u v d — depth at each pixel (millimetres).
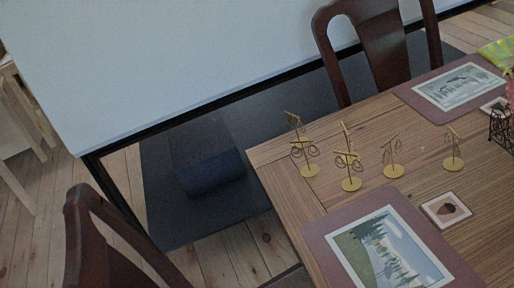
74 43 1135
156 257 957
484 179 858
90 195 820
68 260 639
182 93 1310
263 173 1082
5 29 1055
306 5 1280
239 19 1243
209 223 1757
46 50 1120
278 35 1304
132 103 1278
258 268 1792
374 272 759
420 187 896
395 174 944
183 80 1290
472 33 2866
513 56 808
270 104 2375
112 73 1212
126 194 2475
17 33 1071
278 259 1802
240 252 1891
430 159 954
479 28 2897
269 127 2198
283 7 1263
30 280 2092
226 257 1890
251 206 1770
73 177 2797
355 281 755
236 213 1761
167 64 1249
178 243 1711
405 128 1067
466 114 1041
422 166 944
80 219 719
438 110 1077
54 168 2972
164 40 1210
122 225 889
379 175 962
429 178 909
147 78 1252
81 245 668
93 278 638
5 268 2221
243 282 1754
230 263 1856
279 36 1307
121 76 1225
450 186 873
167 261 985
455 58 2236
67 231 699
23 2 1037
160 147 2337
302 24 1308
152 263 962
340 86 1252
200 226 1757
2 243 2419
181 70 1271
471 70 1178
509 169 857
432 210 827
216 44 1262
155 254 953
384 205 880
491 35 2776
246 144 2134
